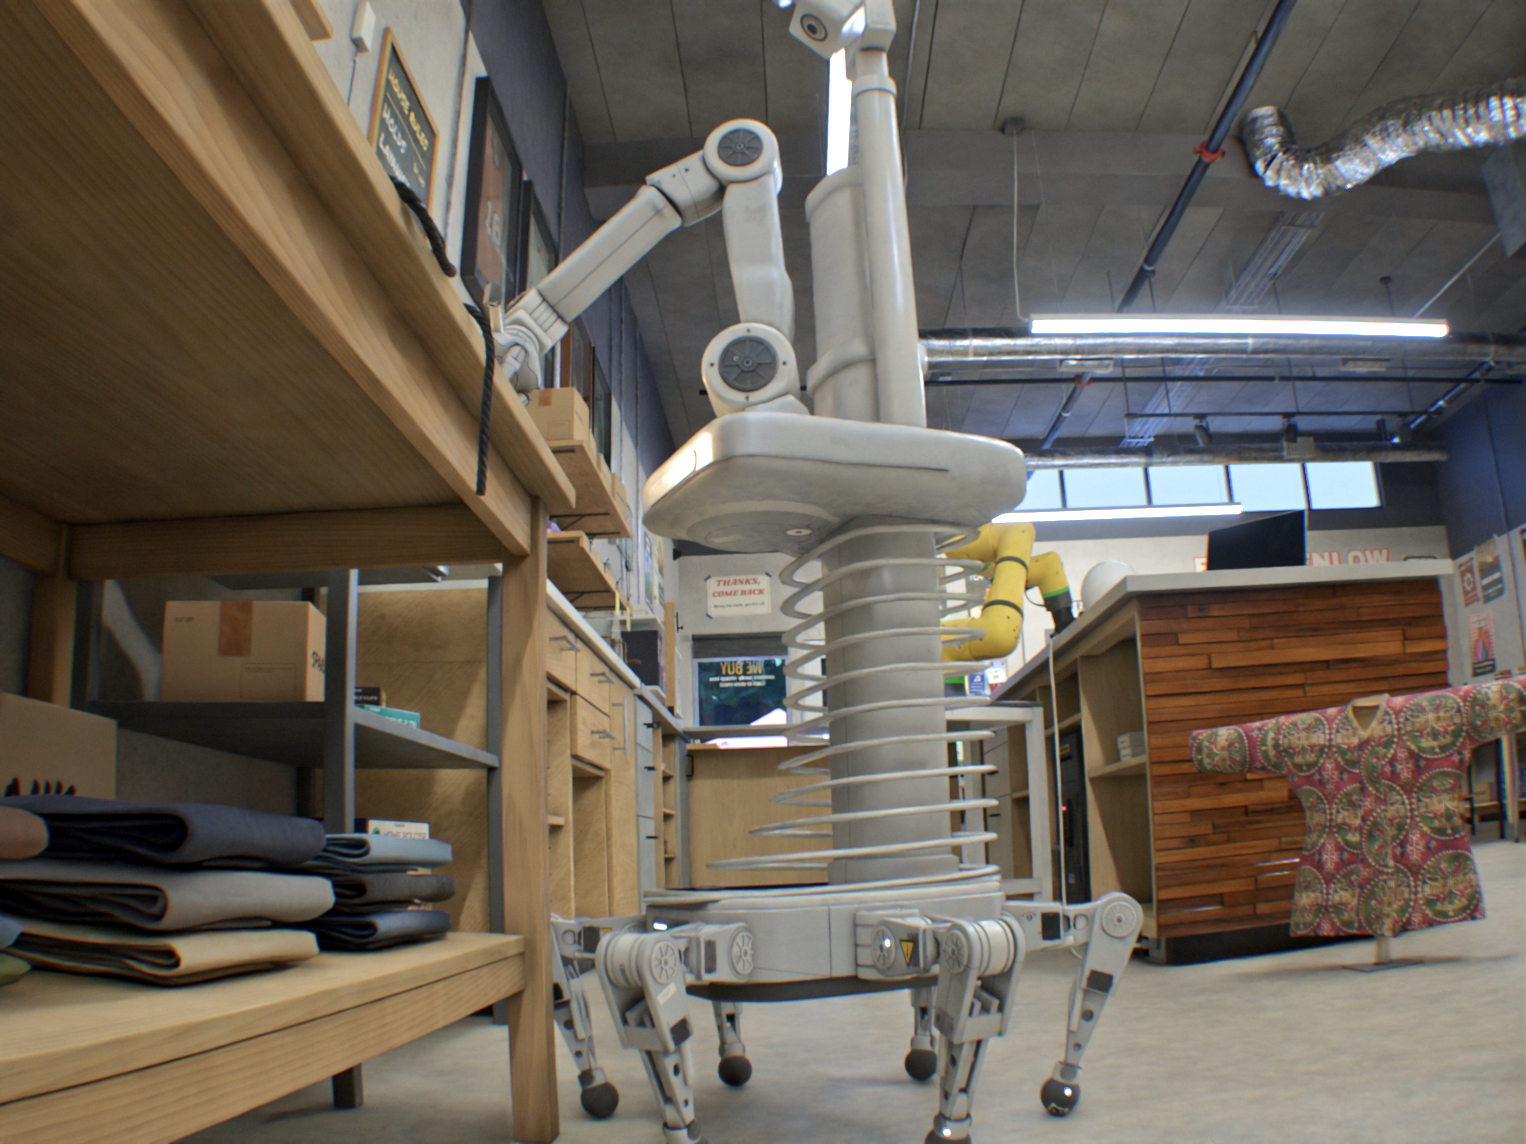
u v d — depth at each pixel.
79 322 0.879
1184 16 5.235
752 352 1.466
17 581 1.399
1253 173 6.194
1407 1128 0.962
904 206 1.462
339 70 2.626
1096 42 5.492
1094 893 3.200
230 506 1.399
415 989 0.902
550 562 4.586
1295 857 2.584
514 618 1.379
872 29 1.471
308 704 1.491
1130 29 5.370
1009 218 7.284
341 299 0.787
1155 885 2.594
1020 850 4.444
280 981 0.737
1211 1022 1.772
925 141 6.292
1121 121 6.181
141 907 0.662
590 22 5.318
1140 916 1.283
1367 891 2.091
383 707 1.919
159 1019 0.523
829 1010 2.348
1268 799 2.618
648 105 6.030
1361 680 2.671
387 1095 1.464
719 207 1.604
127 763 1.666
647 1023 1.080
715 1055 1.845
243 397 1.066
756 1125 1.329
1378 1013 1.600
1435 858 2.015
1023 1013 2.117
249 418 1.119
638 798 4.009
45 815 0.676
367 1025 0.786
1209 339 7.540
